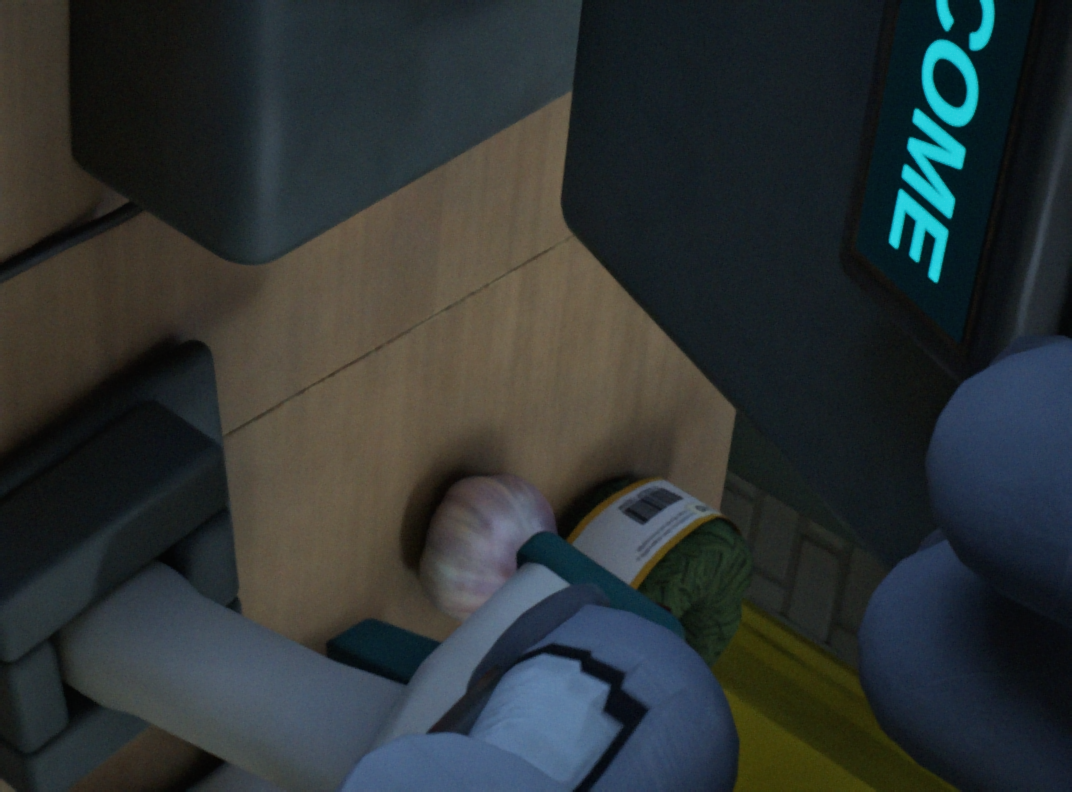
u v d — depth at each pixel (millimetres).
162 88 646
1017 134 445
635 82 604
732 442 2634
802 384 562
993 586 140
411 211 817
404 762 139
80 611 699
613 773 146
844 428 549
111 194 707
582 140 634
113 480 707
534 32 704
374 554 890
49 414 728
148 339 746
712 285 589
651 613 672
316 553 862
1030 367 137
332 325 812
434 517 892
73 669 709
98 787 826
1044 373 137
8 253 687
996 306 461
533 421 931
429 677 662
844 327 542
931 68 463
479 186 840
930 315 478
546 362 920
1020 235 452
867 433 541
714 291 589
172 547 725
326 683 684
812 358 556
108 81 663
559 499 971
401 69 663
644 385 982
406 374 856
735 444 2632
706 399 1025
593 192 634
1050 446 134
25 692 696
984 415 137
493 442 917
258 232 648
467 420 897
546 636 159
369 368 838
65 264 706
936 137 465
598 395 958
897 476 534
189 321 757
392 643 702
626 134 613
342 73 644
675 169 594
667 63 588
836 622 3126
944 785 2348
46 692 703
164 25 636
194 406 752
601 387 958
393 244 818
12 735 709
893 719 152
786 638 2599
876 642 153
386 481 875
